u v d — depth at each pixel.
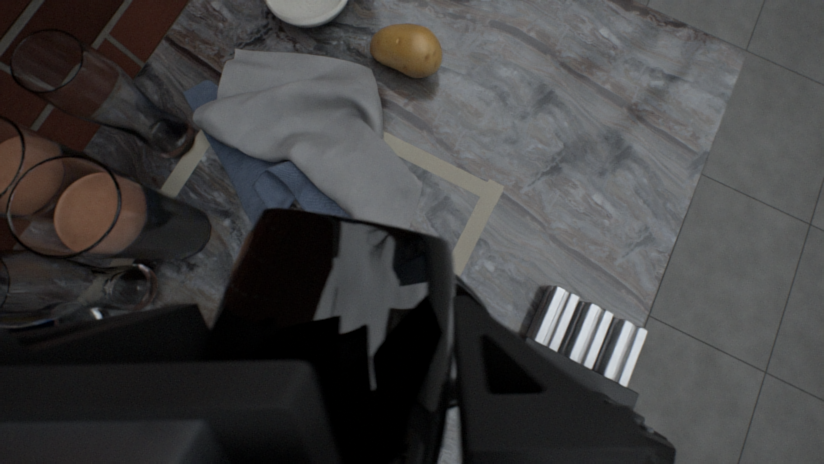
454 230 0.424
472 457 0.059
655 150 0.448
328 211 0.420
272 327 0.085
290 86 0.406
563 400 0.065
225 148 0.429
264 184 0.378
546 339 0.381
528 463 0.060
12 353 0.057
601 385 0.365
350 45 0.460
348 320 0.085
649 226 0.432
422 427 0.095
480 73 0.459
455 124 0.446
